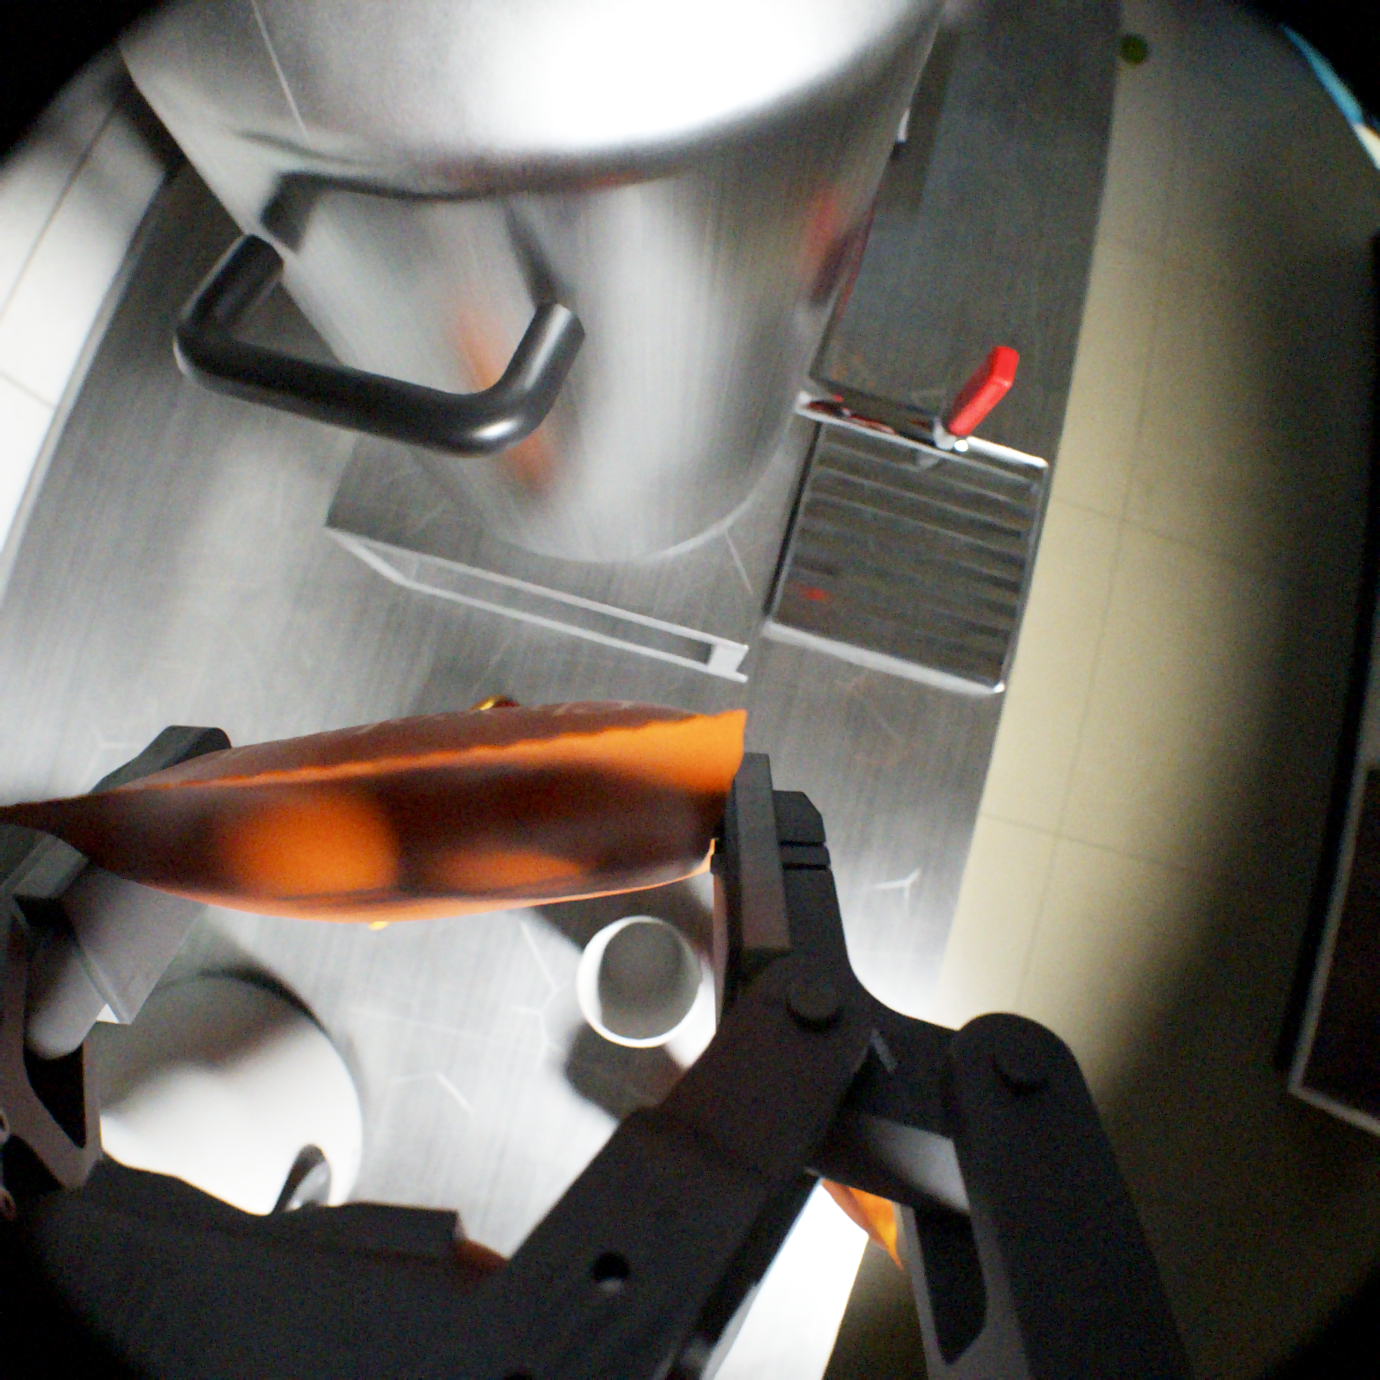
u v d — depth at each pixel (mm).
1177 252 1471
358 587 454
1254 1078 1319
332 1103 389
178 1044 331
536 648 456
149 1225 50
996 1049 66
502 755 64
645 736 64
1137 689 1373
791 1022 69
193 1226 51
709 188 133
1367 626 1383
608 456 236
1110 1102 1299
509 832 80
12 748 395
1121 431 1421
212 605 447
